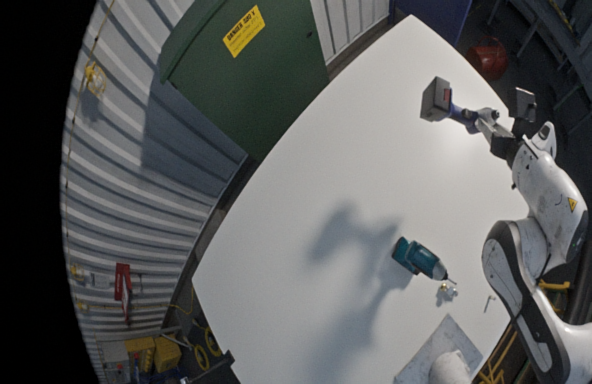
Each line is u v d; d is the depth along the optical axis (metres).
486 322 0.575
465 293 0.615
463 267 0.636
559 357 0.070
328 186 0.739
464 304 0.606
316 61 1.105
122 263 0.507
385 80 0.819
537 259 0.182
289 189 0.749
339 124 0.788
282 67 0.927
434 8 1.270
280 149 0.788
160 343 0.926
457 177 0.707
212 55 0.542
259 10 0.595
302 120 0.808
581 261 0.582
